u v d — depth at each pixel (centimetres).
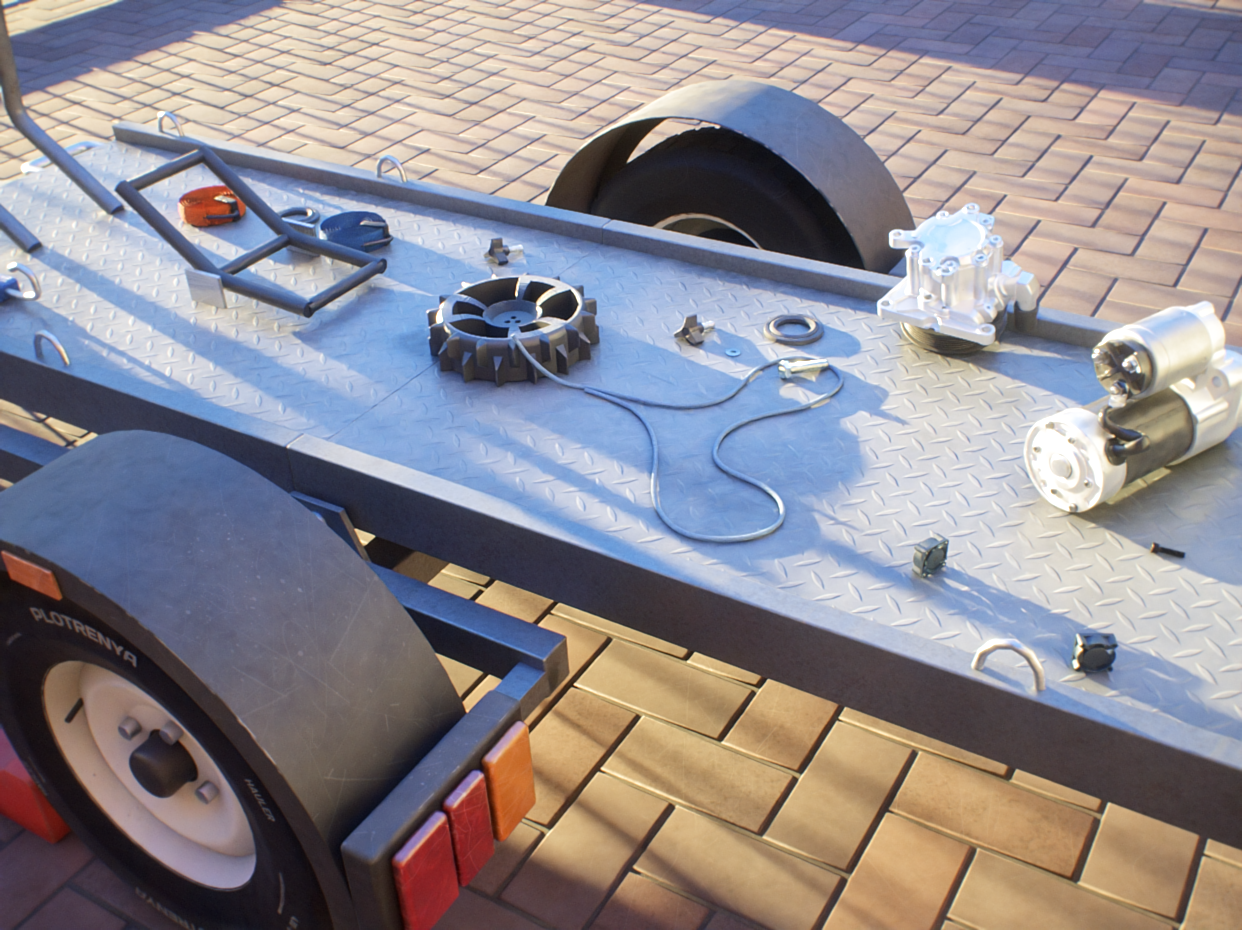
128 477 113.3
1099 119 328.7
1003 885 138.4
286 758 102.0
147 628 101.1
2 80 194.4
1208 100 337.1
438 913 106.6
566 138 332.8
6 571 119.0
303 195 200.1
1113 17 402.4
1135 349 118.7
